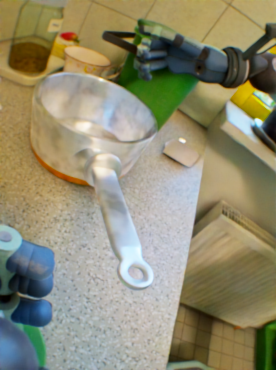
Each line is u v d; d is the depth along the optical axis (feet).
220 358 4.161
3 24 1.045
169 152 1.315
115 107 1.080
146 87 1.129
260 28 1.246
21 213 0.701
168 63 0.919
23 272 0.214
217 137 2.046
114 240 0.468
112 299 0.728
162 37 0.754
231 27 1.293
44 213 0.752
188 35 1.403
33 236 0.688
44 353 0.445
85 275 0.722
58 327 0.590
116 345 0.652
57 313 0.610
